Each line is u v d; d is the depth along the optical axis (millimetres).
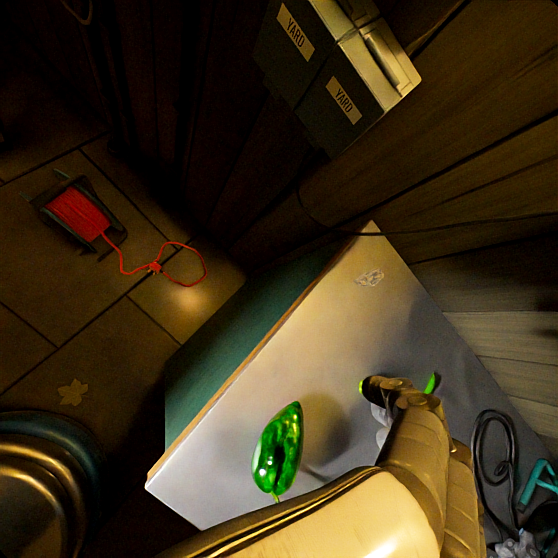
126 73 743
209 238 1272
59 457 785
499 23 254
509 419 634
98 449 937
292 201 661
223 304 1242
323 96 318
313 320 440
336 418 433
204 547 56
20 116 1023
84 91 1025
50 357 961
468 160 352
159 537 1024
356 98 295
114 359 1043
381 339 497
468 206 391
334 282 469
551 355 479
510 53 263
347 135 333
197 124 691
